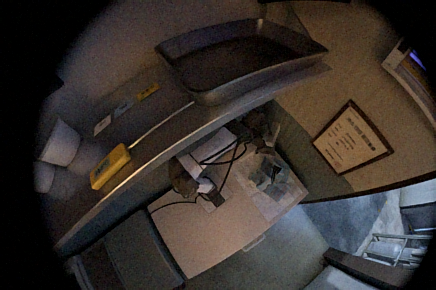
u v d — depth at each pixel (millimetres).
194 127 174
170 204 742
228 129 405
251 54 245
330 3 173
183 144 176
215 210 745
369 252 1128
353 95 317
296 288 1172
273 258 1333
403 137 224
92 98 195
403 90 169
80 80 144
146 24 159
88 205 129
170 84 210
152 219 768
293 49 260
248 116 448
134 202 712
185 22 204
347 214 1492
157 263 588
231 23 241
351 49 230
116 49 160
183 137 169
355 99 319
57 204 120
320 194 800
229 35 265
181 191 373
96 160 156
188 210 740
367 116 310
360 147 388
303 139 679
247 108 201
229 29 252
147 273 556
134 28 150
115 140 168
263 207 754
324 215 1503
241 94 197
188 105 178
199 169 367
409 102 168
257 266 1300
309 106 516
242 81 158
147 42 195
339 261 1004
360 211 1495
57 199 124
